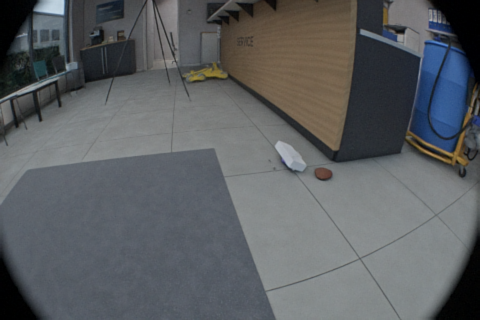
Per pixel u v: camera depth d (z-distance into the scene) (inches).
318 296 20.74
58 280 18.79
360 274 22.55
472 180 38.93
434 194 35.33
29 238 23.03
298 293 21.38
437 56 37.84
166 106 82.57
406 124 47.83
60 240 24.58
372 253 25.18
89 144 53.60
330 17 36.92
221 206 34.36
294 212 33.51
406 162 47.94
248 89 103.26
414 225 28.54
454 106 38.10
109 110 81.80
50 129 66.29
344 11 32.33
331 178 41.69
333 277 22.80
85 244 25.08
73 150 50.43
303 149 52.37
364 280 21.64
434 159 50.06
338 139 44.07
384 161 48.13
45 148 51.68
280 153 45.53
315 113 50.38
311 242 28.09
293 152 45.55
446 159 44.02
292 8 50.38
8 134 65.86
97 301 18.09
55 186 35.80
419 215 30.46
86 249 24.36
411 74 40.38
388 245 25.93
